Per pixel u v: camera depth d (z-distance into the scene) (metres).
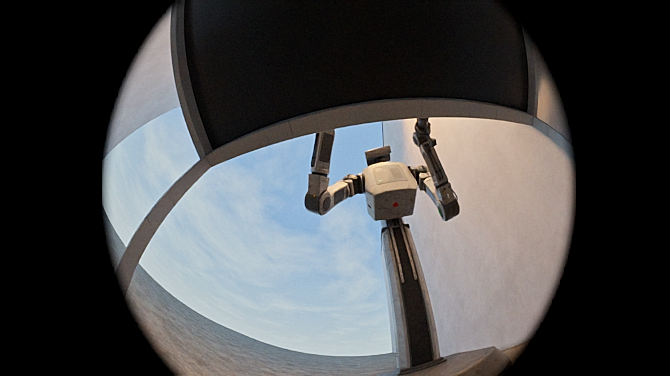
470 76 0.259
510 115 0.249
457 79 0.275
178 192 0.266
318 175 0.555
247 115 0.360
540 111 0.172
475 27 0.159
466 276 0.885
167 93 0.915
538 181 0.266
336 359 2.715
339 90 0.331
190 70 0.245
